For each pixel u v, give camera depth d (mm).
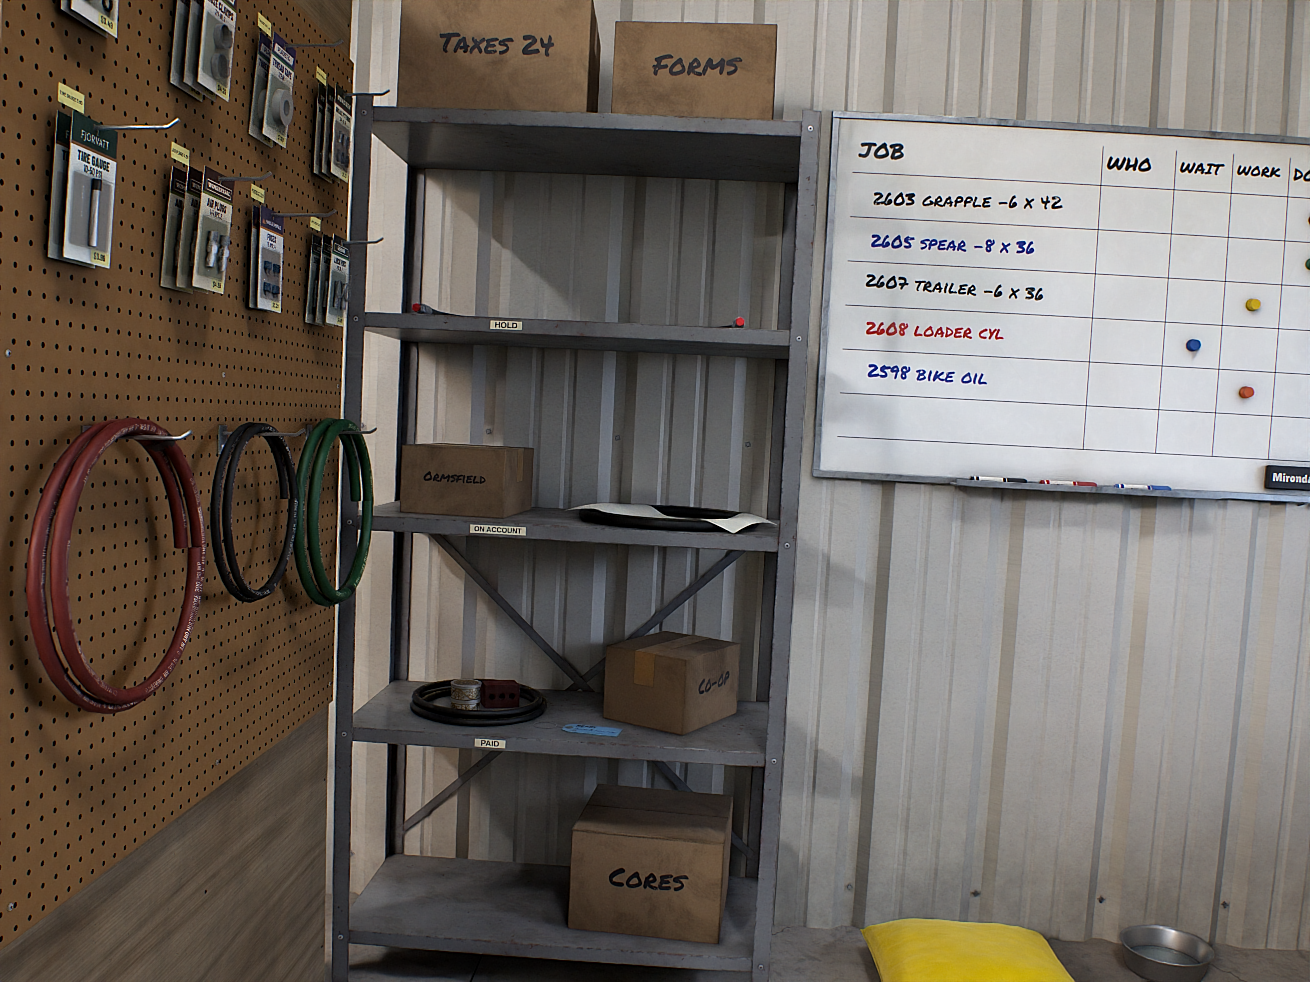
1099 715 2582
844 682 2601
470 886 2504
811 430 2562
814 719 2614
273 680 1833
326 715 2191
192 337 1475
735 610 2621
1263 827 2585
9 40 1041
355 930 2257
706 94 2163
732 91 2158
